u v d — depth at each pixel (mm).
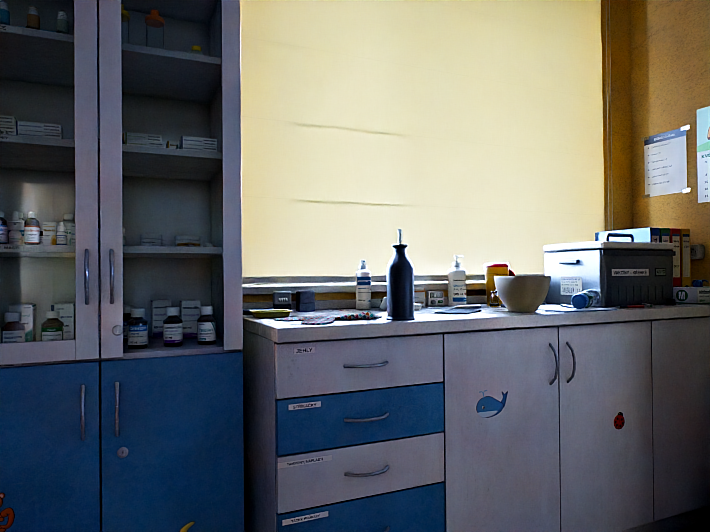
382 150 2093
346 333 1386
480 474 1582
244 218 1866
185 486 1363
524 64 2396
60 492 1248
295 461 1348
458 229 2235
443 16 2221
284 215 1926
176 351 1375
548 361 1695
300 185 1953
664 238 2281
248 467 1608
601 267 1959
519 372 1646
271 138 1910
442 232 2202
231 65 1423
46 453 1238
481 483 1583
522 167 2381
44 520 1234
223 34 1416
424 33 2182
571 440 1731
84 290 1274
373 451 1438
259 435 1485
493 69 2324
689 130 2427
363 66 2065
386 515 1452
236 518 1415
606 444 1796
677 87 2477
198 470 1377
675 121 2487
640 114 2651
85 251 1268
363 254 2053
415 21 2165
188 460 1367
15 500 1211
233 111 1424
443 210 2205
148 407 1329
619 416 1822
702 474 1998
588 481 1760
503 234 2332
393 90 2118
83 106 1277
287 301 1853
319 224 1981
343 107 2029
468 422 1566
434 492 1516
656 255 2066
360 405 1424
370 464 1434
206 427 1386
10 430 1209
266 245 1897
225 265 1411
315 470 1370
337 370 1398
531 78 2412
